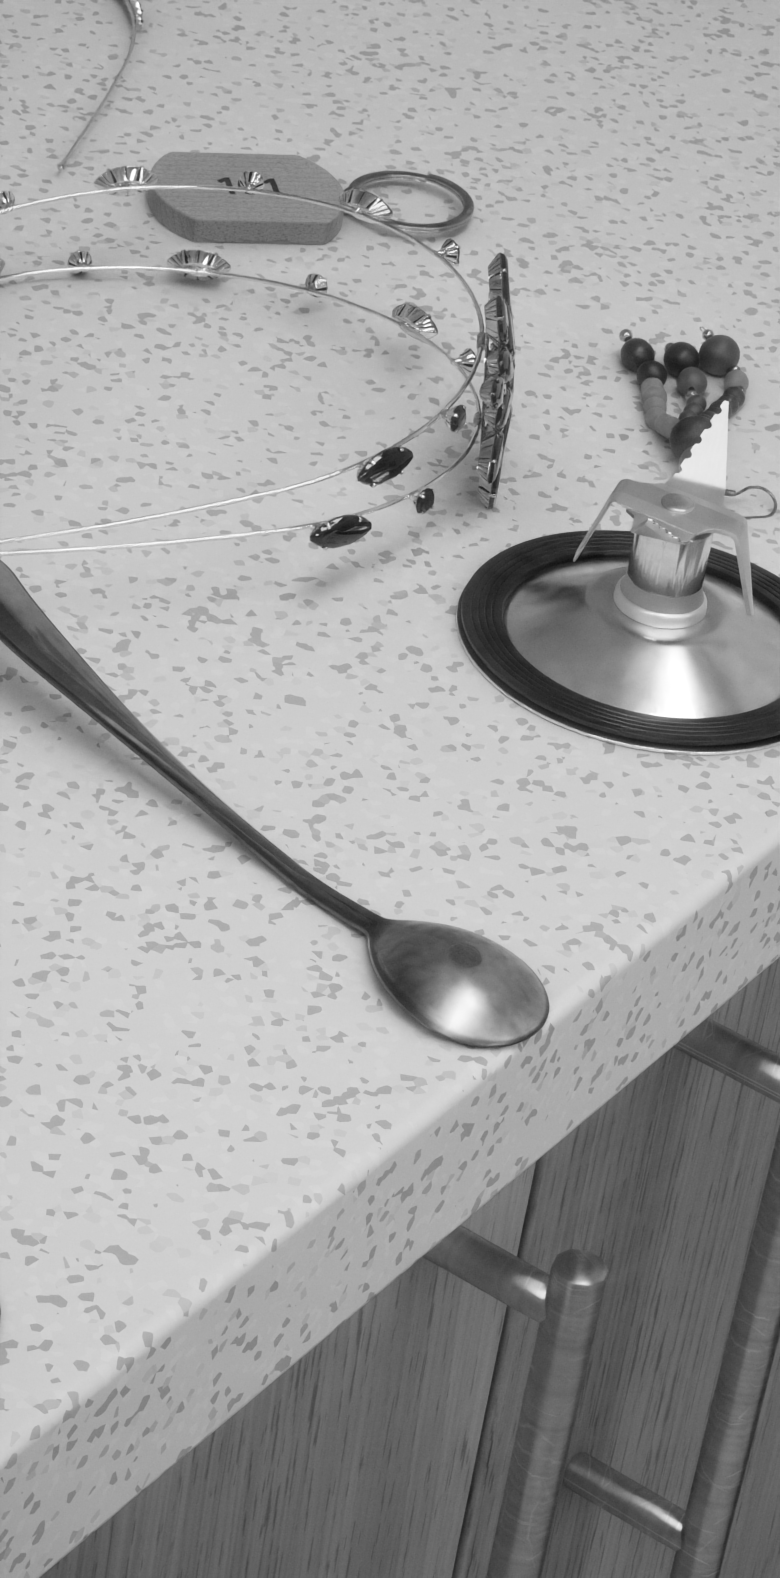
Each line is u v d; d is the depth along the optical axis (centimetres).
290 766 80.8
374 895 77.7
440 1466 89.9
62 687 79.8
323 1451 84.0
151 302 95.3
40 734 80.5
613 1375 96.7
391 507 89.3
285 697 82.7
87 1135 70.9
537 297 98.1
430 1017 74.4
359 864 78.4
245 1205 70.0
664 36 111.2
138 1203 69.7
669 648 84.5
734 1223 99.3
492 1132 75.3
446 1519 91.6
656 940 78.1
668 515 84.1
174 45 106.6
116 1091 72.0
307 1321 72.0
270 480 89.5
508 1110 75.5
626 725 83.0
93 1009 73.8
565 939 77.4
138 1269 68.3
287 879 77.5
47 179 99.6
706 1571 95.4
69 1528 67.5
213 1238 69.2
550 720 83.3
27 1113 71.2
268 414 91.8
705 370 96.0
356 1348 83.1
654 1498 96.0
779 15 113.4
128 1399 67.3
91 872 77.1
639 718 83.3
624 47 110.3
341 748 81.5
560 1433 82.9
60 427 90.2
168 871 77.4
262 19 108.7
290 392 92.8
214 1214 69.7
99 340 93.5
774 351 97.5
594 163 104.3
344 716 82.5
